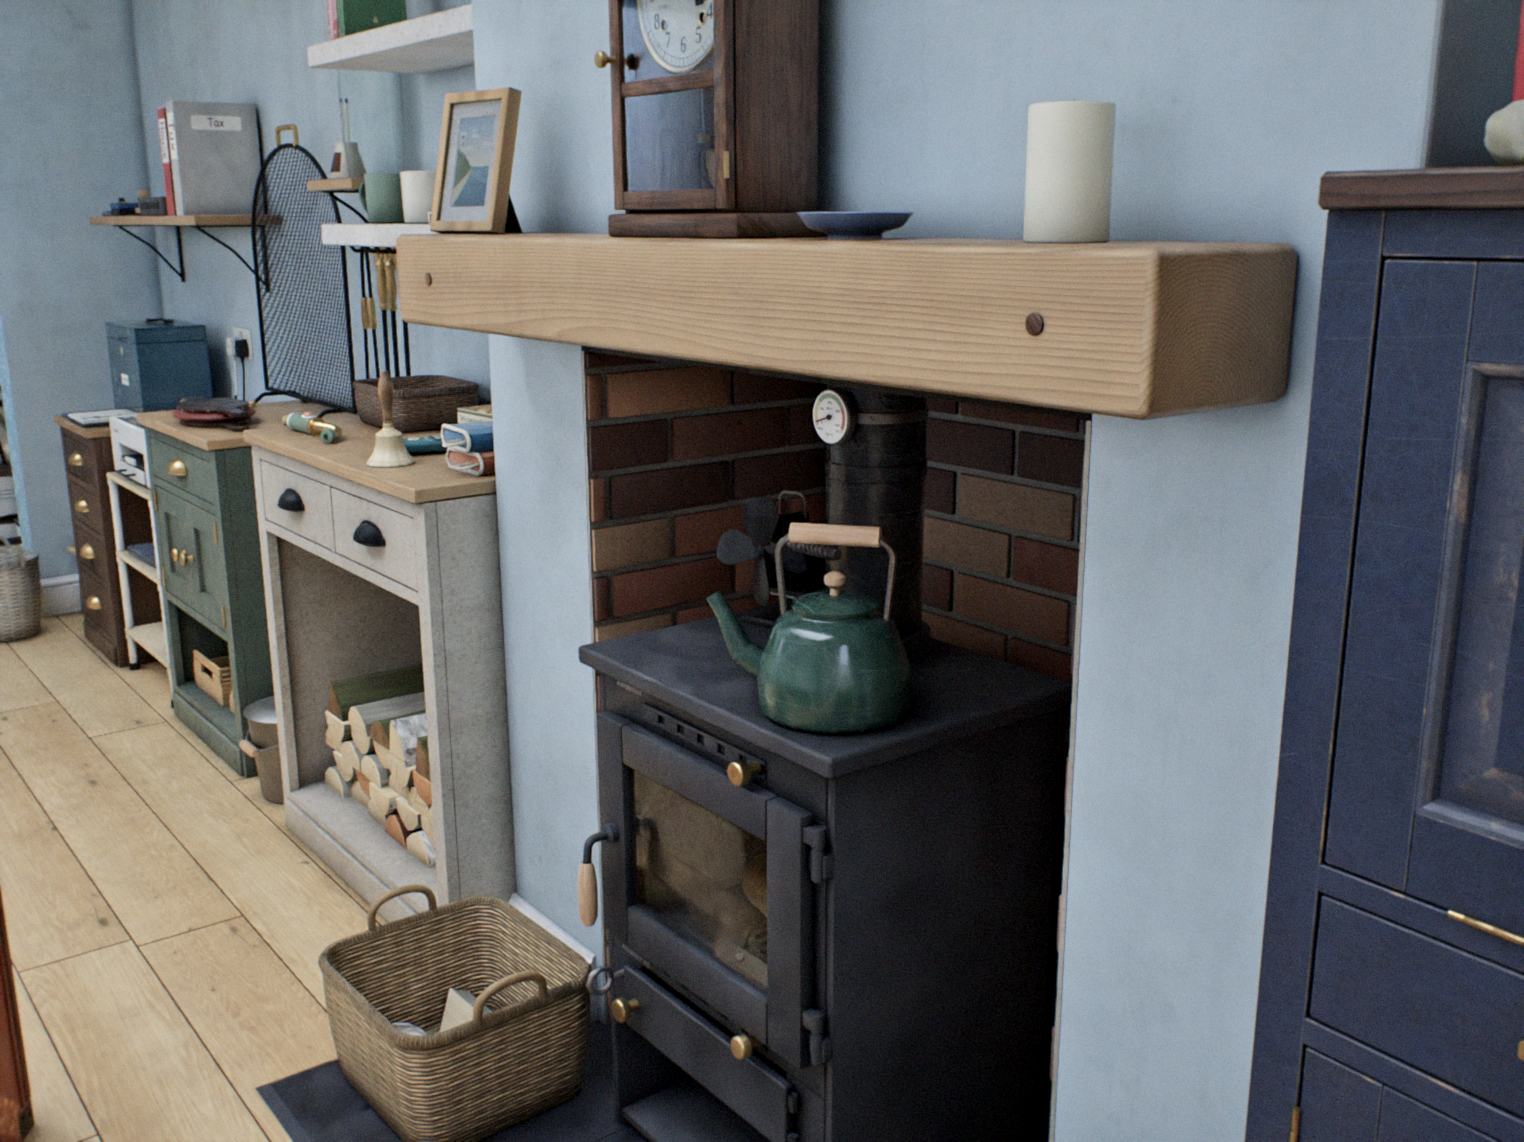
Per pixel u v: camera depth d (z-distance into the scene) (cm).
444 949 225.9
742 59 141.8
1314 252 110.8
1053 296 108.6
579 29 189.5
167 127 366.7
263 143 374.2
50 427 458.9
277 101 361.7
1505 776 93.0
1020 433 197.4
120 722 369.2
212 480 316.7
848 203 152.6
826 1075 159.9
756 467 223.5
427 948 223.9
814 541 156.4
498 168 188.7
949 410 207.7
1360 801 101.1
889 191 147.3
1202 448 121.7
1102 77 124.1
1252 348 109.8
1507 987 94.6
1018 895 173.3
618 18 154.4
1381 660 98.2
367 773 284.2
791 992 158.6
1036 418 194.6
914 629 179.3
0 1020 196.1
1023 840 171.9
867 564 174.9
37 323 450.9
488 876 243.9
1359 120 106.3
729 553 191.9
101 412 415.6
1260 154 113.2
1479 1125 97.6
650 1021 187.5
